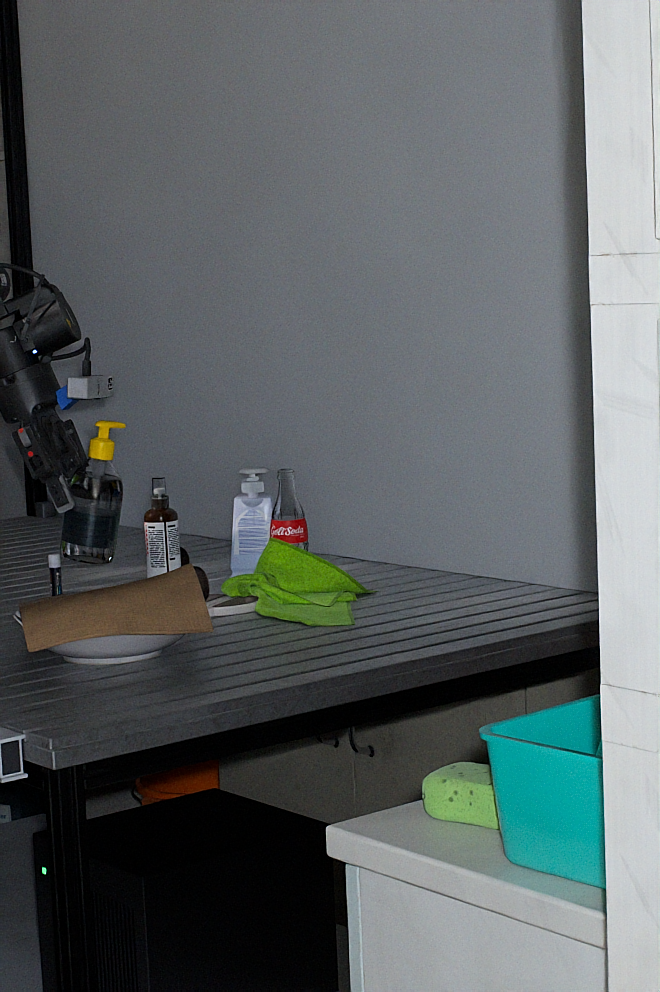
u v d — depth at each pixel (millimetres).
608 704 1071
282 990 2670
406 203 2769
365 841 1416
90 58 3367
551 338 2575
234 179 3081
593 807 1263
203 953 2580
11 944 2986
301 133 2937
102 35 3330
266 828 2699
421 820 1455
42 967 2746
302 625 2424
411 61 2728
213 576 2839
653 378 1019
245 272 3086
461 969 1358
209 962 2587
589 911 1241
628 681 1058
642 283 1018
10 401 2204
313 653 2248
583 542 2570
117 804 4164
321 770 3307
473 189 2659
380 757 3176
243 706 2037
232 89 3059
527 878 1308
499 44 2589
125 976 2570
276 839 2647
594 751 1413
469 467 2727
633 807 1065
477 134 2641
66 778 1912
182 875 2549
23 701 2061
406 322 2798
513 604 2505
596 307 1046
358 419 2906
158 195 3251
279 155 2985
